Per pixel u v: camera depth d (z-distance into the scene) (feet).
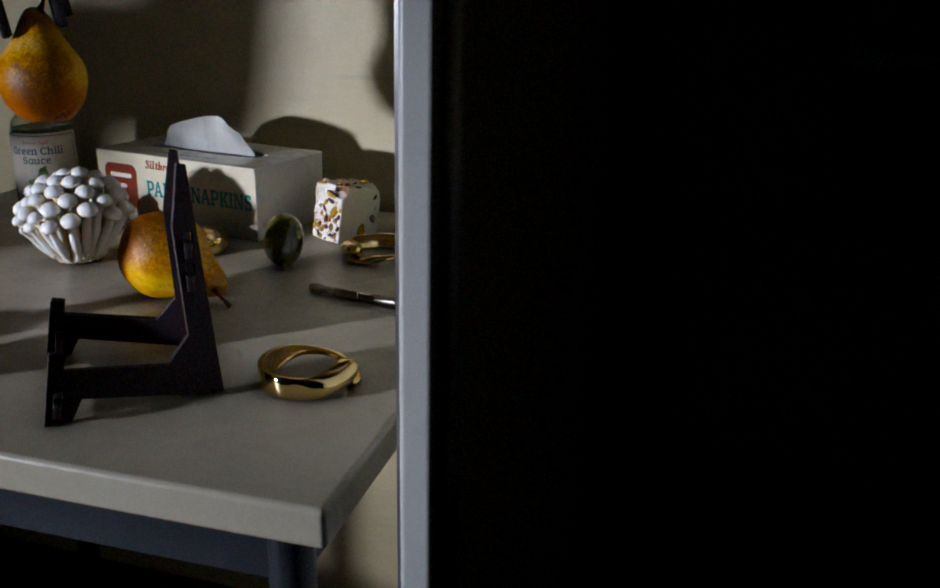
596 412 3.591
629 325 3.446
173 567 4.437
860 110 3.005
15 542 4.676
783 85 3.045
